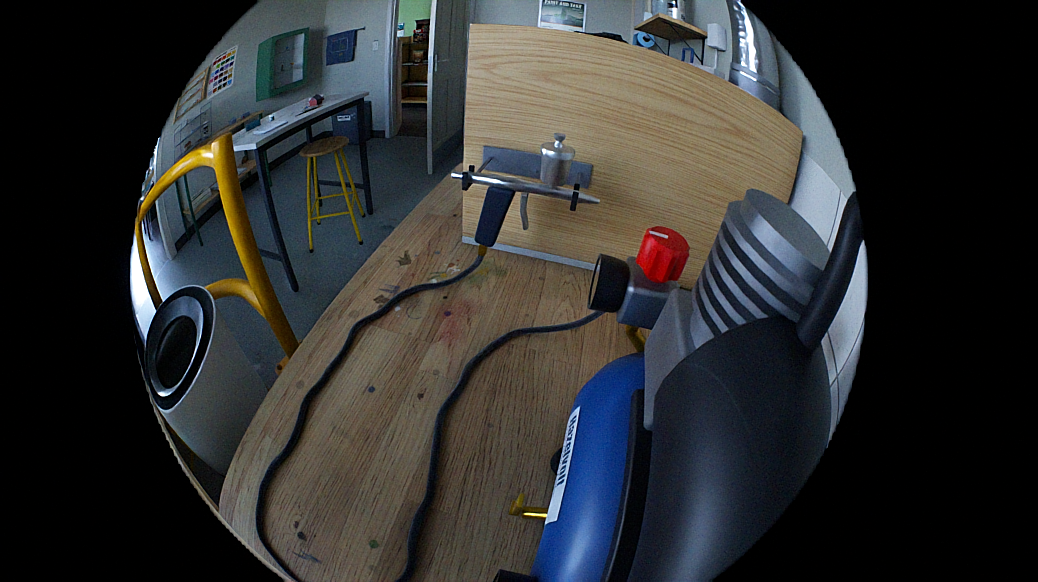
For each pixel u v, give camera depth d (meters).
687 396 0.097
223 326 0.321
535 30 0.313
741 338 0.090
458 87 2.967
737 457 0.062
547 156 0.309
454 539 0.220
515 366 0.371
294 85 2.620
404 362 0.363
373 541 0.204
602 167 0.406
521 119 0.394
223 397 0.276
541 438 0.305
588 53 0.317
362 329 0.392
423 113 4.681
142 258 0.564
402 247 0.522
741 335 0.091
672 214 0.415
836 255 0.055
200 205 1.864
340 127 3.400
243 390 0.329
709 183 0.369
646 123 0.352
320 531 0.197
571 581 0.107
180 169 0.679
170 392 0.194
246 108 2.284
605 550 0.115
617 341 0.405
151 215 2.329
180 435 0.193
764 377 0.074
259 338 1.396
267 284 0.974
